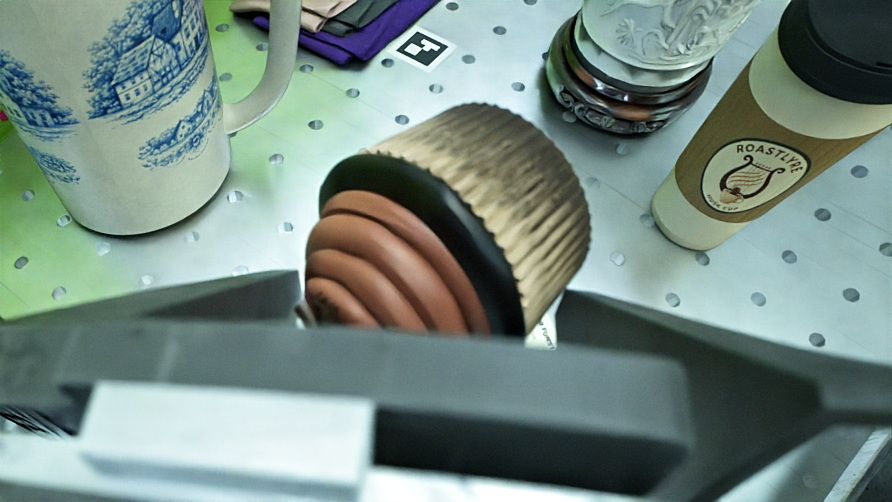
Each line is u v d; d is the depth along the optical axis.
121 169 0.342
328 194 0.127
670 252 0.375
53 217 0.436
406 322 0.112
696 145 0.318
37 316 0.064
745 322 0.359
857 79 0.235
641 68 0.345
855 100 0.241
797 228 0.367
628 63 0.344
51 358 0.054
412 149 0.104
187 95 0.315
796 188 0.300
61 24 0.236
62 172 0.348
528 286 0.107
